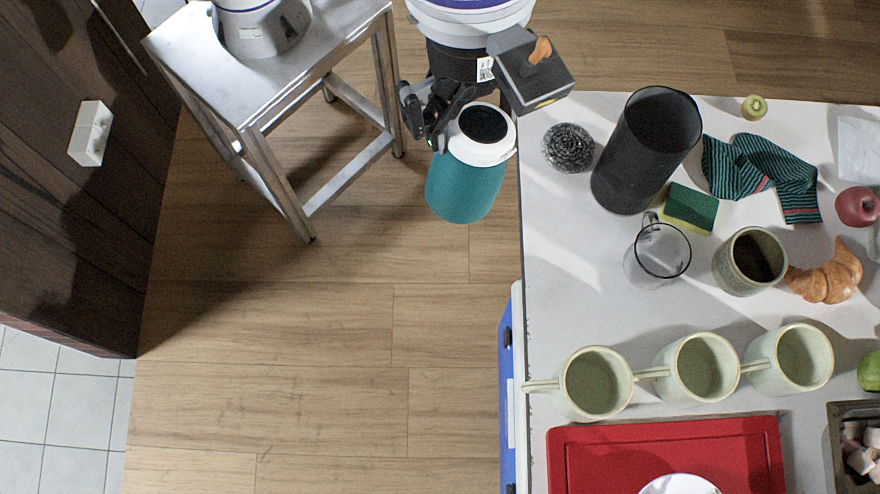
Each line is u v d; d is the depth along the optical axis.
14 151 1.044
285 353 1.550
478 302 1.598
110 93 1.393
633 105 0.763
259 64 1.109
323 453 1.461
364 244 1.656
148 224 1.619
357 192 1.712
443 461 1.455
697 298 0.838
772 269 0.800
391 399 1.509
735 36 1.920
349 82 1.846
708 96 0.960
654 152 0.700
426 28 0.423
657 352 0.811
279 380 1.525
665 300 0.837
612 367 0.763
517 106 0.399
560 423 0.779
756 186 0.884
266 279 1.621
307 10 1.120
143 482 1.429
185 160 1.754
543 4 1.958
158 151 1.671
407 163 1.744
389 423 1.488
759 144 0.924
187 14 1.158
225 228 1.675
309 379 1.527
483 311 1.589
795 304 0.833
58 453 1.450
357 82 1.846
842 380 0.792
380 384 1.522
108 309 1.405
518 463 1.112
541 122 0.940
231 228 1.675
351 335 1.567
